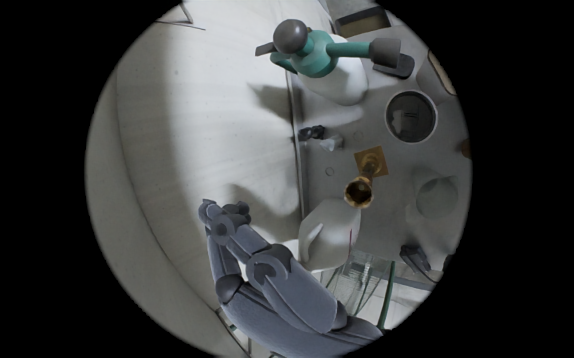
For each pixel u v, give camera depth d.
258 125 0.353
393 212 0.324
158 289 0.085
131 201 0.129
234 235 0.067
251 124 0.336
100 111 0.067
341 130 0.383
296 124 0.438
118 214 0.080
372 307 0.807
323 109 0.401
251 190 0.357
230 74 0.270
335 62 0.161
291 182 0.486
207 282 0.261
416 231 0.275
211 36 0.210
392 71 0.218
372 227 0.382
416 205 0.270
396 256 0.328
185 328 0.074
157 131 0.181
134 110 0.143
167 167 0.202
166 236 0.200
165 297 0.088
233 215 0.078
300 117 0.451
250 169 0.349
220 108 0.268
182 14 0.144
